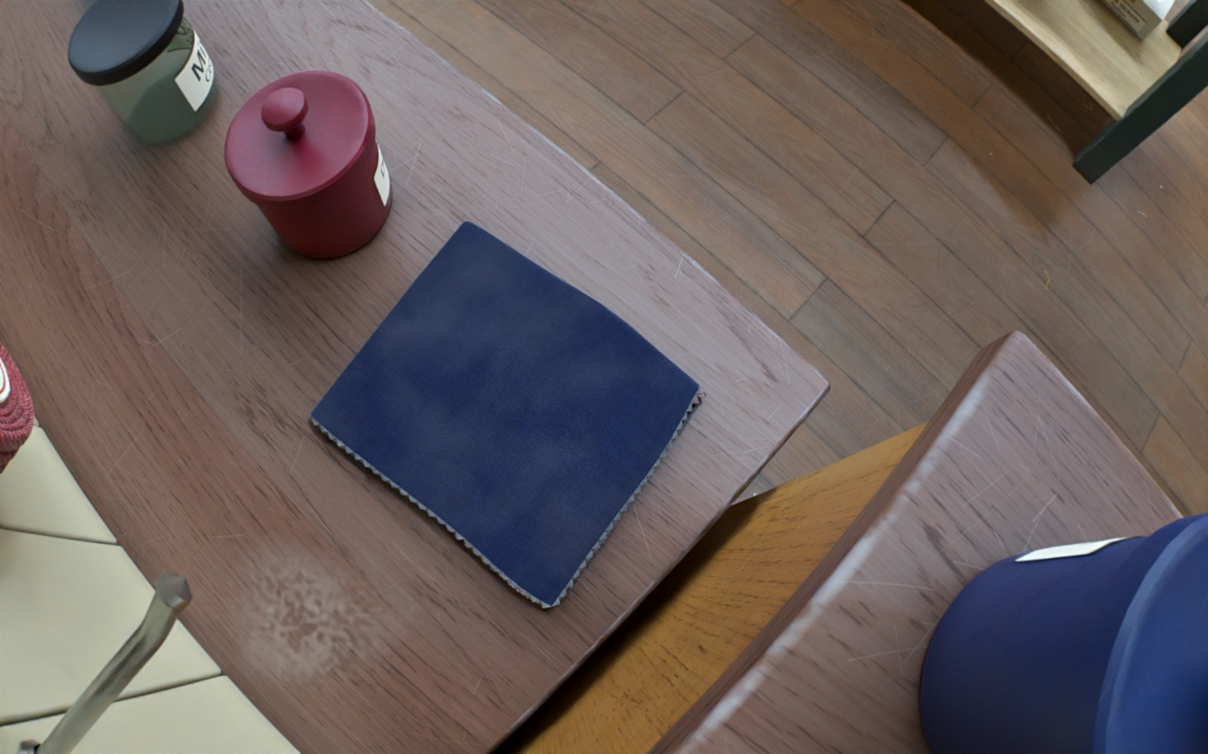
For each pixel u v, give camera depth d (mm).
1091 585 145
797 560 274
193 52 429
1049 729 133
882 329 1408
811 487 361
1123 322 1467
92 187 461
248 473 423
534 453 429
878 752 195
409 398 432
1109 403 1413
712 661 258
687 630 337
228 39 498
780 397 458
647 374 444
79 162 465
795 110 1518
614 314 454
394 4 1521
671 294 469
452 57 1491
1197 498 1377
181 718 302
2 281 438
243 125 380
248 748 335
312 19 506
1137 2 1365
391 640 407
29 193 456
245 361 439
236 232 460
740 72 1532
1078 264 1491
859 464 310
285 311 449
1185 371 1454
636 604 425
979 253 1470
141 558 403
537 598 411
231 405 432
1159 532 134
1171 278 1514
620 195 1434
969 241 1475
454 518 418
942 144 1532
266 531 415
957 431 222
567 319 448
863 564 209
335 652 402
